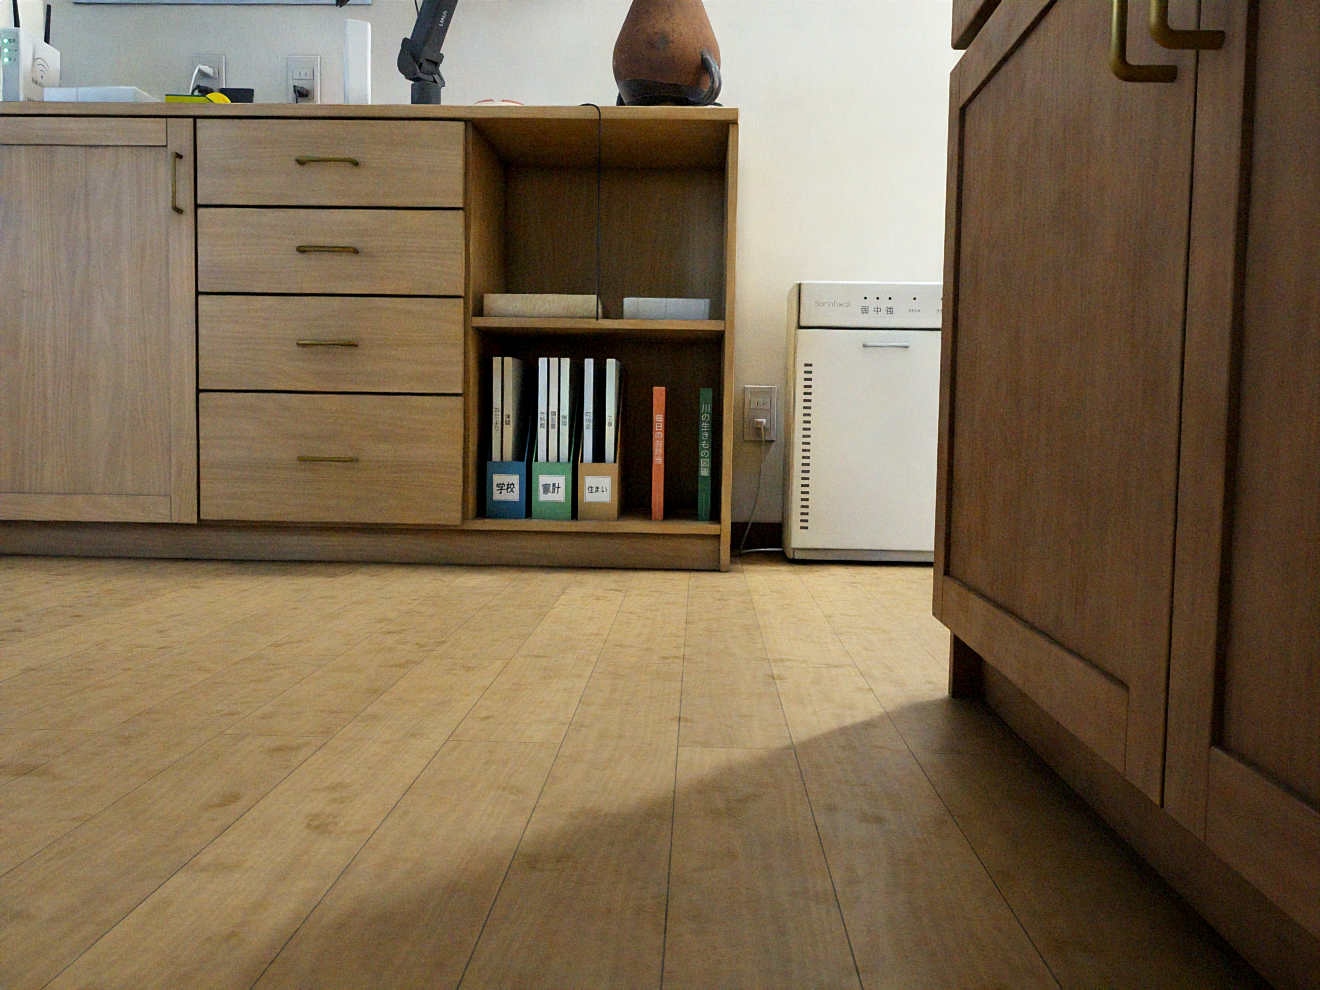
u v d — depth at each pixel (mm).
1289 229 529
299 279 2269
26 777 945
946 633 1667
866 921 700
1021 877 772
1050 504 880
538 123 2269
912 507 2430
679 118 2224
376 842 815
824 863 791
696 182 2659
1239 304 572
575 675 1354
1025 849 823
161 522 2312
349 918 692
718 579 2191
